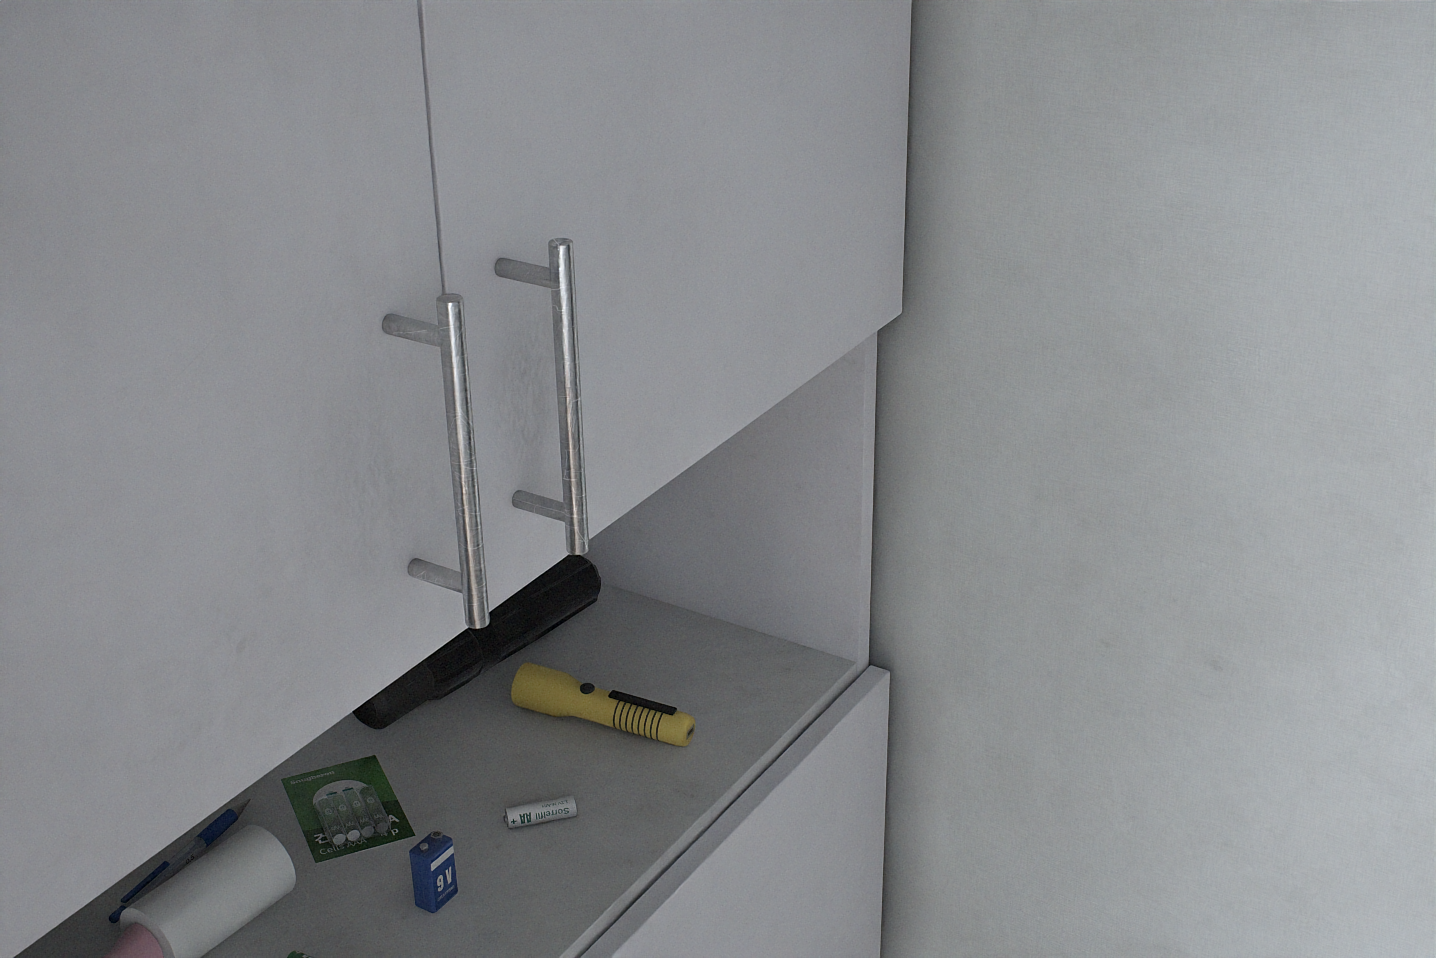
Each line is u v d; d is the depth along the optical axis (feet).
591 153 3.129
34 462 2.269
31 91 2.137
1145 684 4.463
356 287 2.701
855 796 4.817
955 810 4.946
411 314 2.823
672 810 4.255
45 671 2.362
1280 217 3.821
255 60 2.426
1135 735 4.538
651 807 4.266
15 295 2.186
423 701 4.576
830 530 4.669
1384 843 4.286
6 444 2.226
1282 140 3.754
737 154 3.542
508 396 3.089
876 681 4.776
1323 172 3.735
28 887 2.422
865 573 4.698
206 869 3.825
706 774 4.375
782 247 3.782
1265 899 4.528
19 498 2.262
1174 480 4.199
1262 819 4.439
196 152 2.376
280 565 2.701
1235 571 4.209
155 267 2.363
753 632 4.931
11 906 2.404
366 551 2.864
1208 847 4.556
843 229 3.998
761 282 3.741
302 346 2.633
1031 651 4.603
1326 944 4.485
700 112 3.393
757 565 4.846
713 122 3.440
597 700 4.506
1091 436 4.268
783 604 4.852
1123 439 4.226
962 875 5.026
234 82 2.404
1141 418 4.180
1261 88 3.734
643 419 3.475
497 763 4.426
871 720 4.789
